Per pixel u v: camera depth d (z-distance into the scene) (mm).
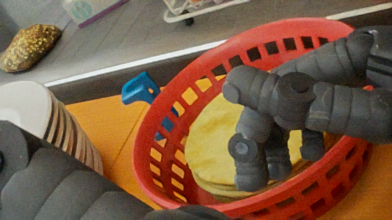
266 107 174
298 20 414
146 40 686
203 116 416
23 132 72
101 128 574
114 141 540
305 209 322
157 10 743
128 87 485
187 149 392
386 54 170
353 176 338
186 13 644
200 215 99
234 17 609
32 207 66
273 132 226
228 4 592
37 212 66
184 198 421
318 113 167
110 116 584
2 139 73
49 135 413
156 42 665
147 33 699
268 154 228
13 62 832
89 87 706
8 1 1477
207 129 400
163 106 434
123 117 567
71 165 70
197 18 657
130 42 707
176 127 437
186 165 433
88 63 728
